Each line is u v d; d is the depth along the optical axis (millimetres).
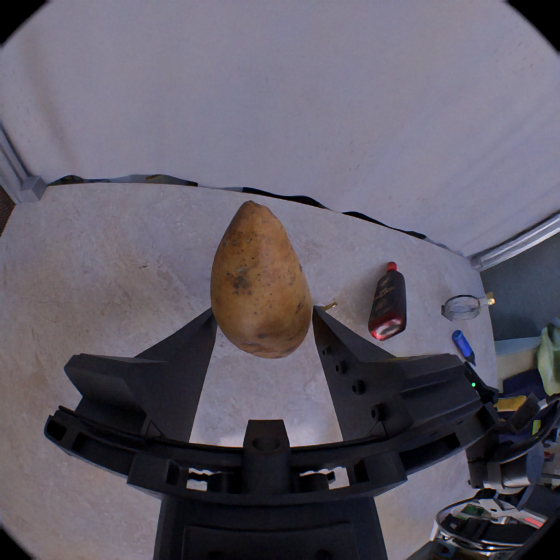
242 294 83
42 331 178
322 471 237
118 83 141
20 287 175
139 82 150
